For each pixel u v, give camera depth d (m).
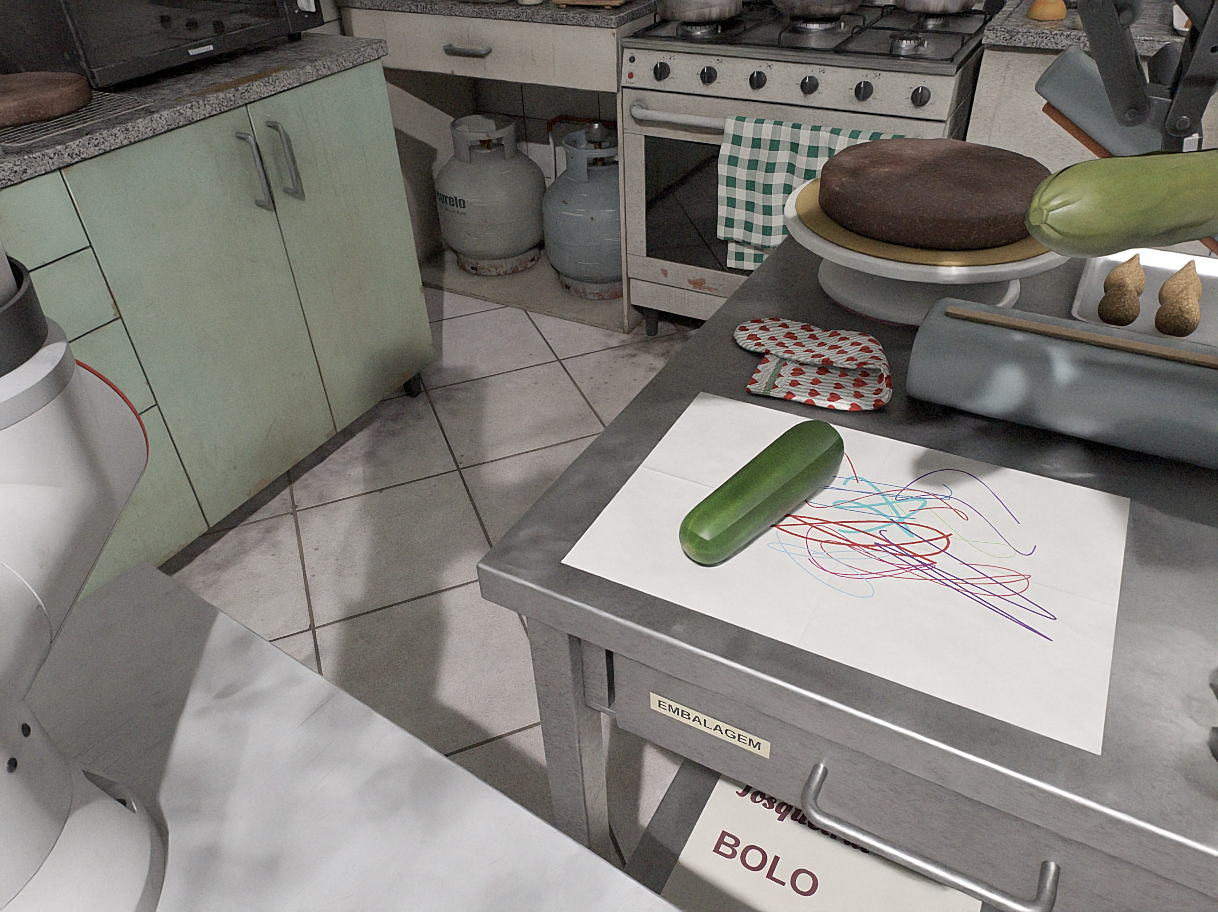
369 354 2.097
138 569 0.625
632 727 0.662
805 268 0.957
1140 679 0.509
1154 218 0.311
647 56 2.086
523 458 2.138
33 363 0.396
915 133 1.875
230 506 1.848
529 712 1.545
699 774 1.166
